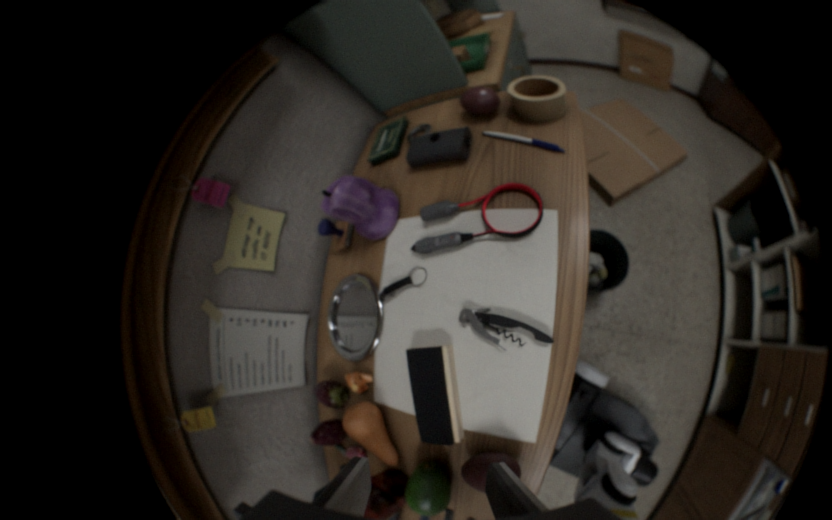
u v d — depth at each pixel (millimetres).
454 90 304
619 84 834
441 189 299
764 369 325
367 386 333
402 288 315
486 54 265
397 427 319
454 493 289
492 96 228
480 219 279
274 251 267
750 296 582
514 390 264
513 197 266
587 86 941
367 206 265
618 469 471
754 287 435
